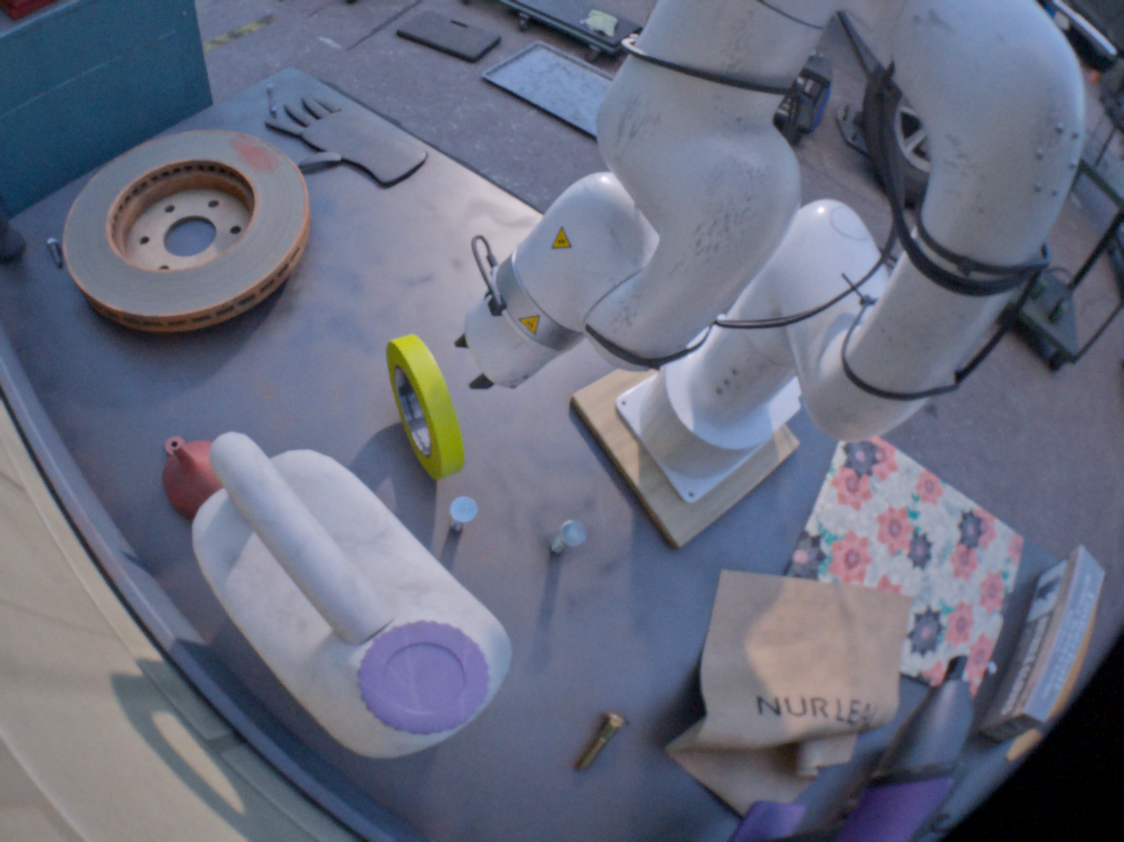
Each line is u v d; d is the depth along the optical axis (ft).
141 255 2.131
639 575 1.308
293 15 9.862
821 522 1.318
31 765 0.259
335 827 0.647
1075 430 3.236
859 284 0.854
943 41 0.486
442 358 1.875
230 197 2.379
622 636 1.176
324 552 0.664
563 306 1.124
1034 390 3.943
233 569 0.838
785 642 1.039
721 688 0.941
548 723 1.006
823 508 1.353
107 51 2.923
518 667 1.138
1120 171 3.078
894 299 0.612
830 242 0.985
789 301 1.025
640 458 1.551
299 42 9.148
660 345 0.944
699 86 0.777
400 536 0.891
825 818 0.492
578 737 0.964
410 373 1.424
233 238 2.213
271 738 0.811
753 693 0.883
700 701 0.983
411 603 0.639
